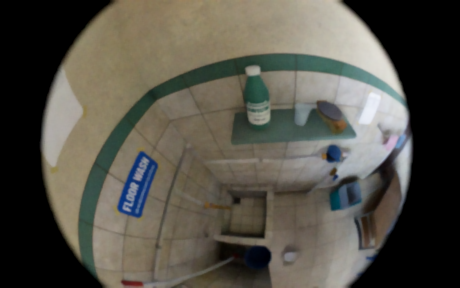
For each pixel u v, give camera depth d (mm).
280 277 632
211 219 934
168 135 544
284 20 158
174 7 137
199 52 290
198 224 723
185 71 350
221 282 453
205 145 703
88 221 105
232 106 453
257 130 381
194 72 343
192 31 226
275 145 610
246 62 298
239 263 901
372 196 614
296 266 666
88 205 129
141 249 260
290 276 593
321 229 847
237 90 391
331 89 283
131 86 318
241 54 286
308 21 127
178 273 377
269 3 119
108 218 188
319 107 288
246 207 1270
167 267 334
